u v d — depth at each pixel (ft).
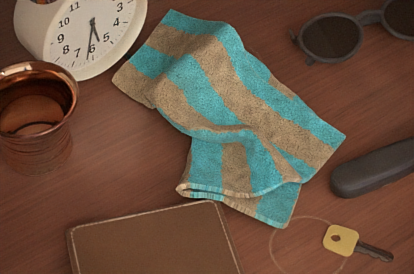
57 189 2.121
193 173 2.078
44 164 2.120
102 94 2.338
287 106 2.231
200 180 2.055
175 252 1.935
